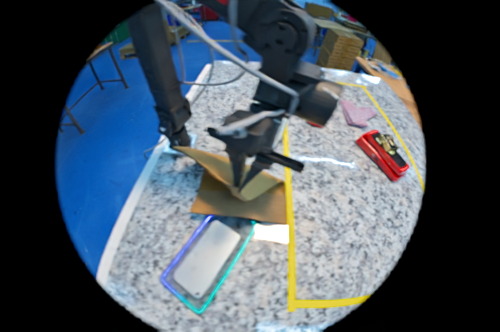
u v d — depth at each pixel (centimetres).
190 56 337.5
